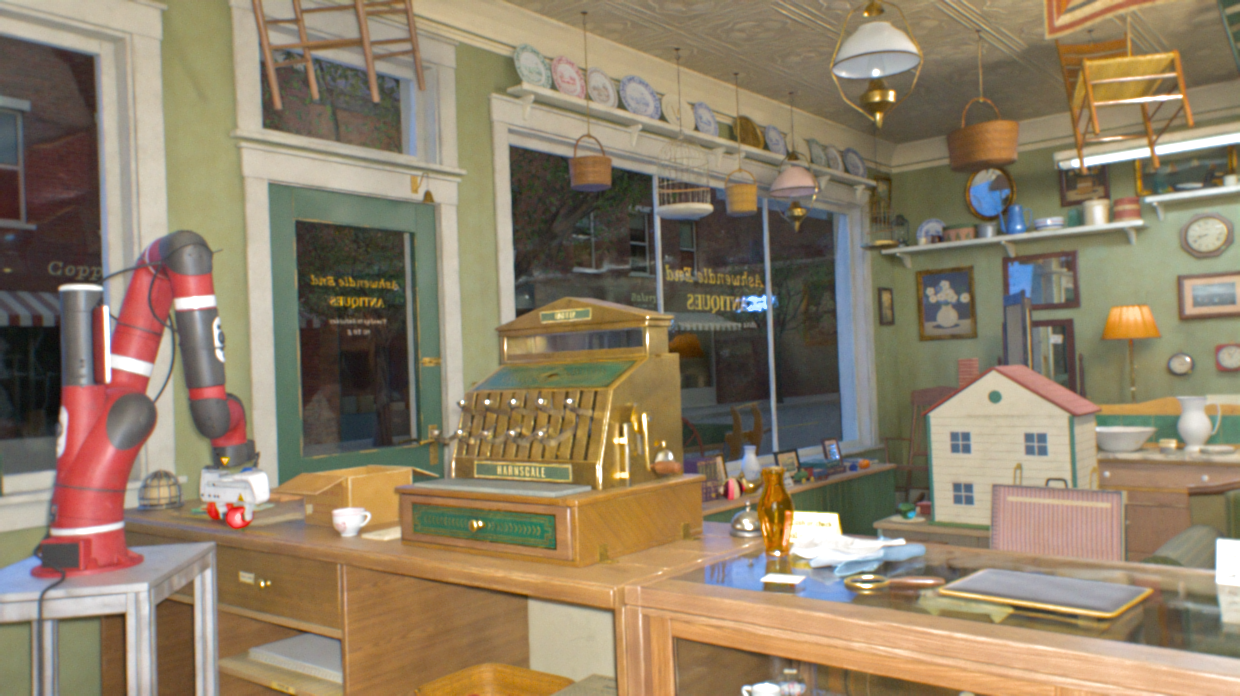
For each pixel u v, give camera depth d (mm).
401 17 4392
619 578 1760
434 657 2424
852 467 7076
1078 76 5132
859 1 4943
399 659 2342
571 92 5185
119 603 1924
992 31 5504
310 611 2320
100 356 2064
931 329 8255
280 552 2345
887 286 8348
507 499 1969
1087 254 7497
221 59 3735
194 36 3658
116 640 3042
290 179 3911
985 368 7985
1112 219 7387
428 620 2414
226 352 3694
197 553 2243
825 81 6328
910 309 8380
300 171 3948
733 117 6550
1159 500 4877
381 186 4253
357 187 4156
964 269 8069
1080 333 7532
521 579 1830
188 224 3604
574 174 4850
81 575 2035
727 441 7431
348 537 2338
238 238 3752
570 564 1873
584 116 5359
